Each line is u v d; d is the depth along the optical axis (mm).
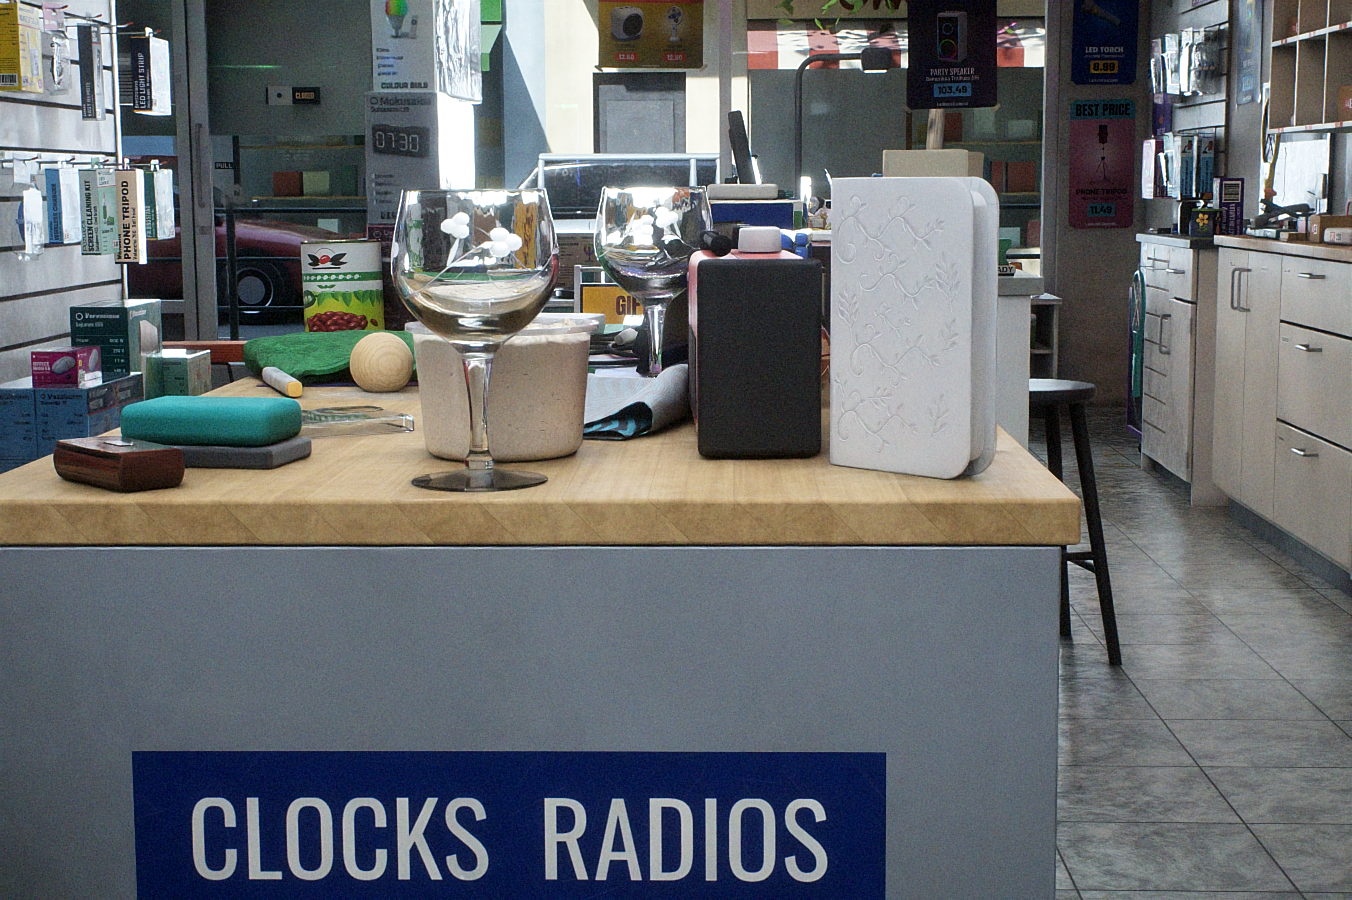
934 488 1091
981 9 9660
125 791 1090
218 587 1074
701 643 1070
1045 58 9677
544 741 1079
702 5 9696
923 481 1116
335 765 1084
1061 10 9583
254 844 1091
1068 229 9686
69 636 1080
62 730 1087
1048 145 9699
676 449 1256
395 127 1923
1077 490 7151
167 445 1118
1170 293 7035
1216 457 6546
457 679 1076
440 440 1207
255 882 1094
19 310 4221
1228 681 4423
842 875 1083
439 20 2003
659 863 1086
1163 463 7247
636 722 1076
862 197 1146
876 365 1150
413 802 1085
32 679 1083
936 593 1062
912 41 9689
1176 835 3388
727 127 9734
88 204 4295
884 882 1083
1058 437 4732
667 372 1376
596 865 1087
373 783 1085
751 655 1070
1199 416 6760
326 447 1276
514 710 1078
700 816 1081
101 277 4762
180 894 1096
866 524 1059
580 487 1102
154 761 1087
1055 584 1060
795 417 1202
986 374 1121
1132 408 7974
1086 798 3591
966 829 1079
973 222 1092
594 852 1086
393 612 1073
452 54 2070
